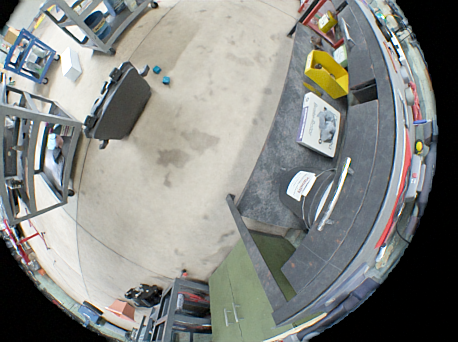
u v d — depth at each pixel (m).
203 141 0.943
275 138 0.736
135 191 0.902
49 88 0.928
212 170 0.931
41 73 0.769
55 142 0.758
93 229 0.849
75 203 0.861
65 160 0.760
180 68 0.975
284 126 0.743
